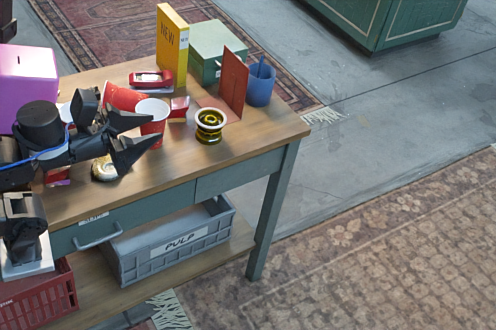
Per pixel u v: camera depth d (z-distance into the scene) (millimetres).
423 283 2002
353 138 2567
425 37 3313
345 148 2506
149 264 1554
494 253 2159
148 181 1175
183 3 3272
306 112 2655
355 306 1888
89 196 1121
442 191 2381
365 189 2326
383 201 2283
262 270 1885
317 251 2041
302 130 1377
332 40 3209
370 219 2198
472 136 2713
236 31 3122
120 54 2791
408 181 2402
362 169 2417
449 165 2517
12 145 811
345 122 2649
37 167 1152
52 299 1510
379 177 2394
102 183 1152
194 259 1680
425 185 2393
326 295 1904
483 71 3196
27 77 1103
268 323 1793
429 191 2369
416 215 2251
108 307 1522
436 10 3089
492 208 2347
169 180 1186
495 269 2100
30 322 1453
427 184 2400
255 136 1334
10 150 799
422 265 2063
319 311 1853
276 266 1964
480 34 3537
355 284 1956
